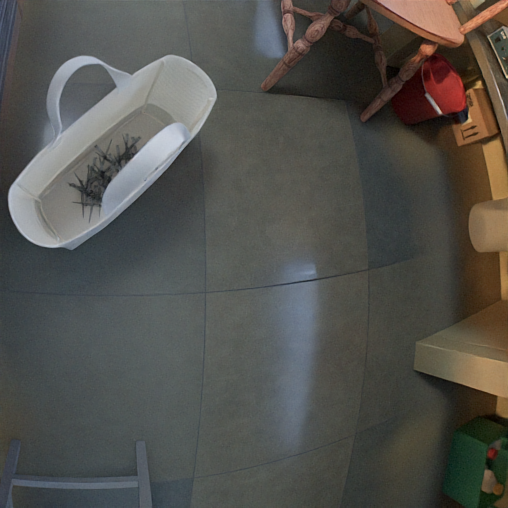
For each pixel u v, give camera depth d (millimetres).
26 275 780
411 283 745
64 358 717
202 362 711
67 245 618
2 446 629
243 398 673
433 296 723
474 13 556
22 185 552
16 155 874
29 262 790
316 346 708
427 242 784
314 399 655
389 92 761
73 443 640
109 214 527
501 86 477
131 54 971
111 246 805
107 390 691
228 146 886
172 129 470
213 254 798
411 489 476
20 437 641
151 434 648
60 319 748
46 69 953
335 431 611
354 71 979
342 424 616
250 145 888
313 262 784
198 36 997
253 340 725
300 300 753
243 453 615
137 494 583
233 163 872
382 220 815
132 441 642
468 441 453
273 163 872
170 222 824
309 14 858
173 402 678
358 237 801
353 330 714
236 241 807
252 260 791
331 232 809
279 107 926
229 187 851
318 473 564
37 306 757
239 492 568
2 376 696
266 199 841
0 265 786
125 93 671
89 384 696
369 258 780
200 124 585
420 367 620
